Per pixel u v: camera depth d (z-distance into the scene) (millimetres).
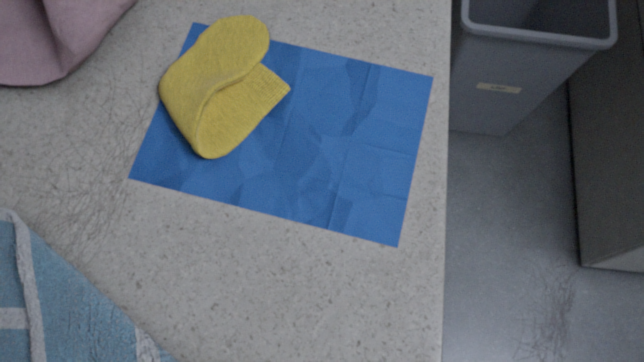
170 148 448
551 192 1392
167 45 485
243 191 434
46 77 453
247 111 454
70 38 436
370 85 472
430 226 426
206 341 392
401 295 406
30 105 462
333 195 434
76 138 451
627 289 1303
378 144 451
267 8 501
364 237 422
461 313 1278
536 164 1421
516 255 1331
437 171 443
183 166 442
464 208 1374
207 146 438
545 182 1402
